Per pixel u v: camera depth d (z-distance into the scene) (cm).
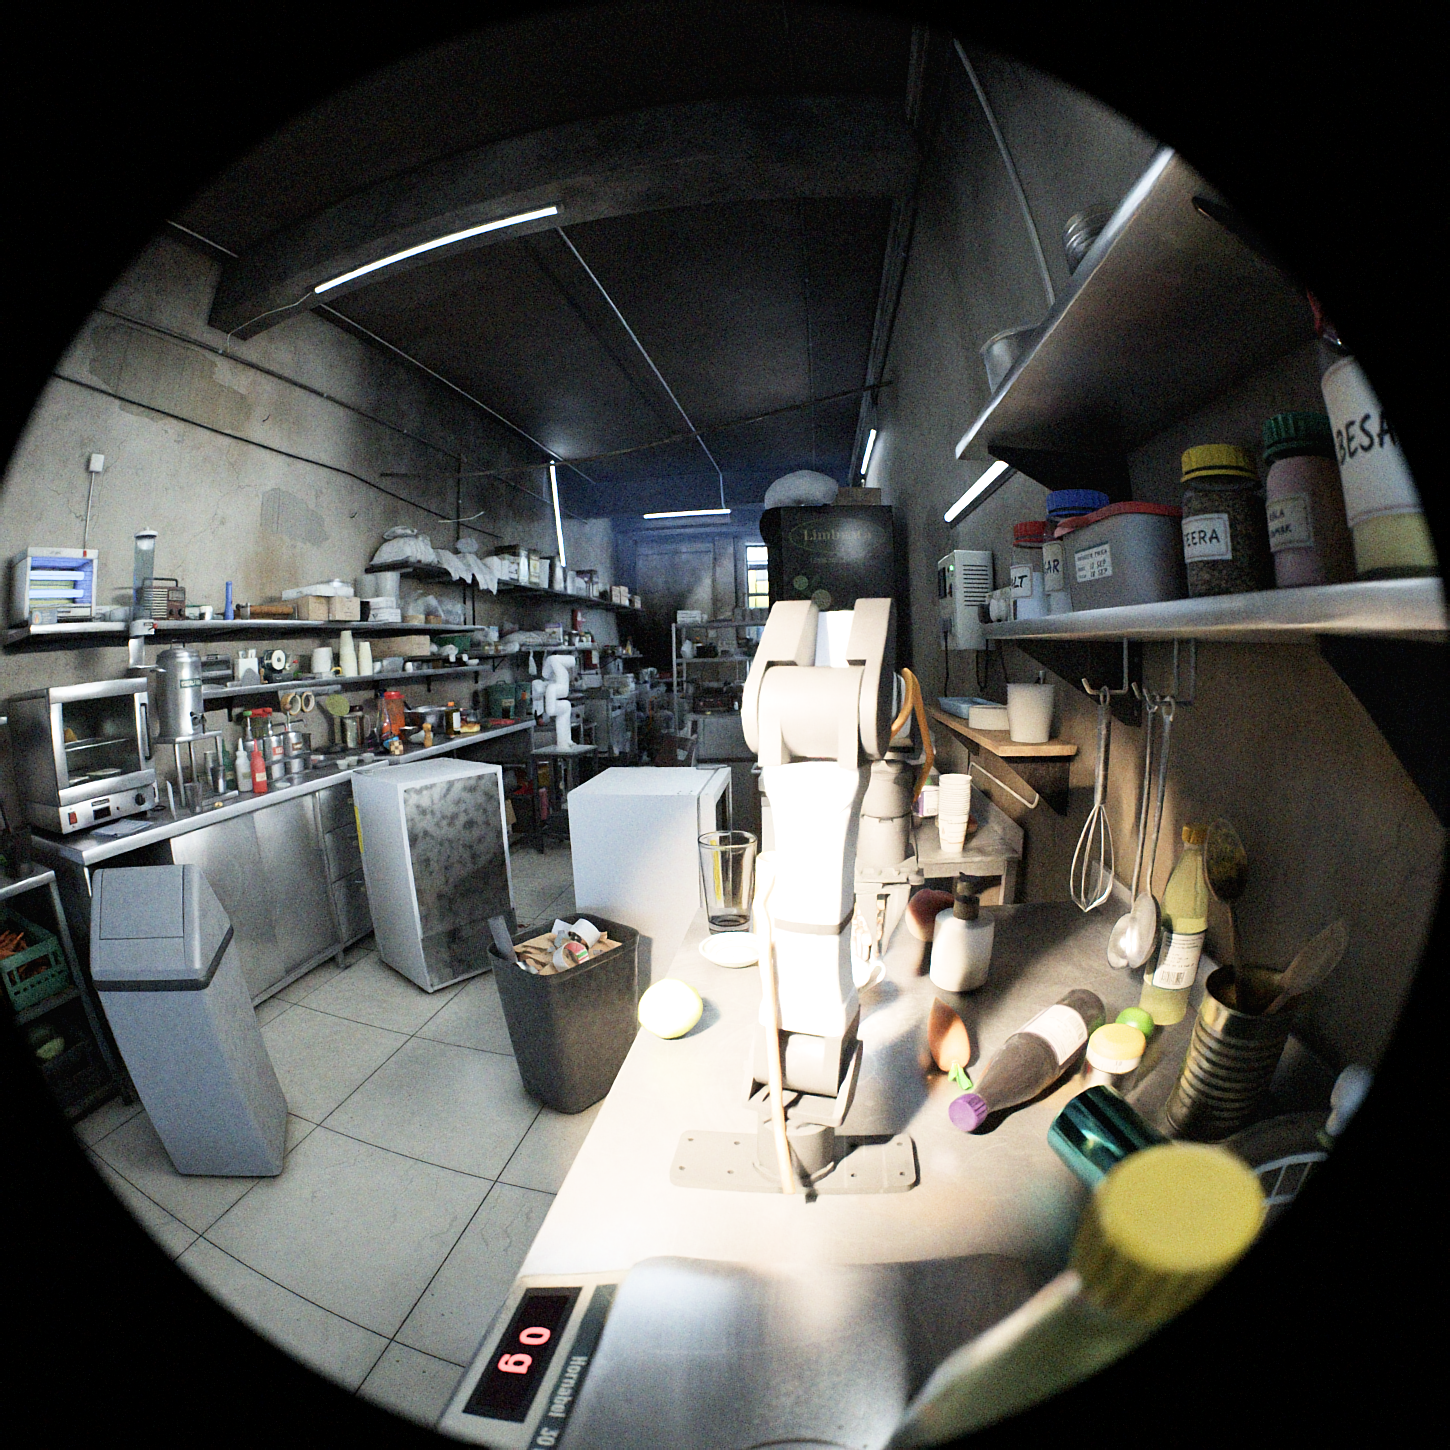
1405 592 15.3
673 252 277.6
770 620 49.3
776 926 45.7
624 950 178.1
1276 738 50.7
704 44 124.6
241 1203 103.4
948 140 121.0
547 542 660.0
